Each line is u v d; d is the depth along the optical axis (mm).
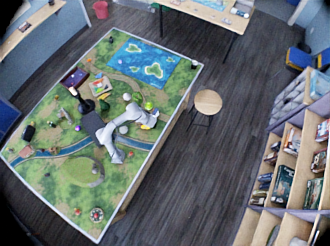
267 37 3400
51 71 2726
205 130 2414
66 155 1289
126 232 1819
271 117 2451
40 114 1425
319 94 1648
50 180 1197
